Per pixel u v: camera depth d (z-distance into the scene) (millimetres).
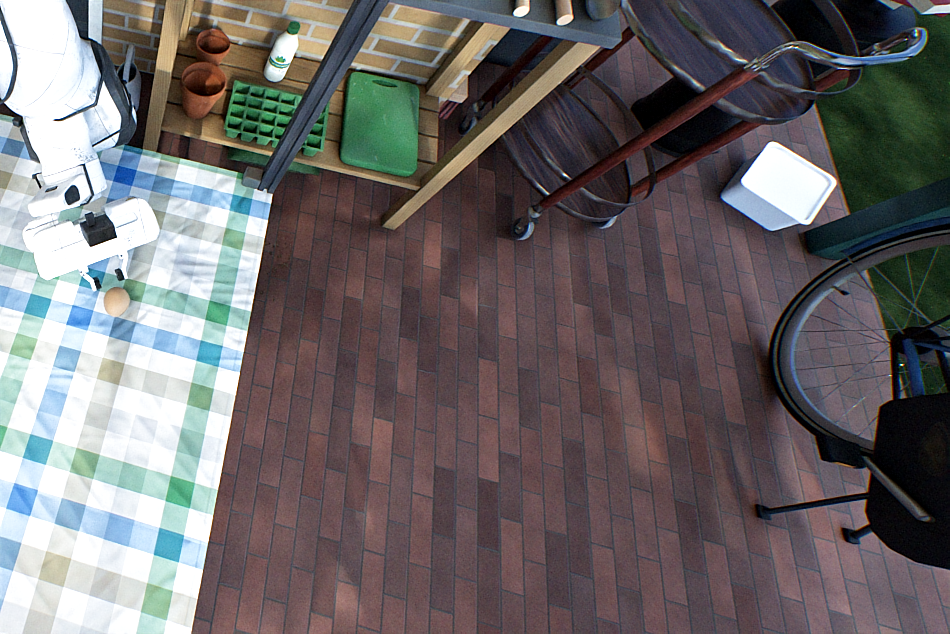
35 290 860
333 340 1719
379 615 1424
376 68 1836
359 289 1789
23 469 755
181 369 815
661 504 1544
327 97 715
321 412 1629
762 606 1447
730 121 1850
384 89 1777
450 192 1945
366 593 1443
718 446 1611
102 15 1944
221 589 1441
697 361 1713
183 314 849
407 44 1726
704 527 1522
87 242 716
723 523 1527
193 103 1667
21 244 892
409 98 1765
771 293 1811
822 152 2046
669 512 1536
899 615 1445
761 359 1720
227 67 1839
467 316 1759
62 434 774
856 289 1823
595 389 1672
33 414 785
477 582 1458
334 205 1915
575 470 1576
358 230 1877
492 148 2025
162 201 929
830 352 1733
